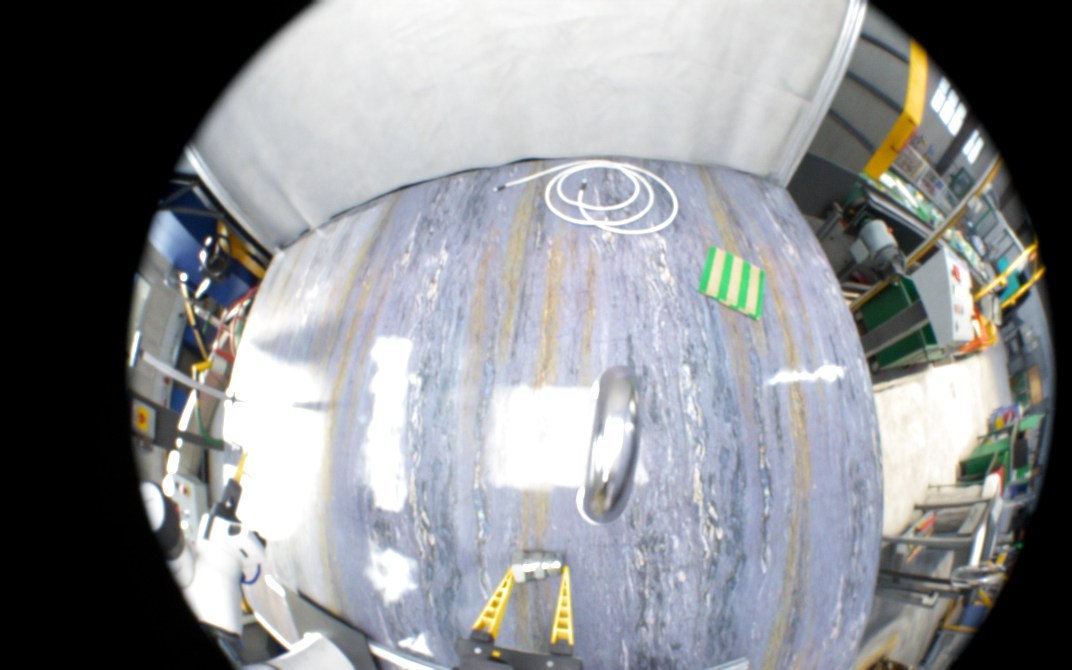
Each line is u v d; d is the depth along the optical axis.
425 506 0.339
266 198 0.346
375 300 0.445
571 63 0.329
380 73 0.229
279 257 0.532
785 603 0.283
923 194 0.949
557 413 0.383
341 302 0.449
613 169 0.548
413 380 0.396
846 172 0.657
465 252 0.471
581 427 0.377
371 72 0.216
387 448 0.363
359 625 0.253
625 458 0.259
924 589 0.413
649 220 0.493
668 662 0.264
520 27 0.231
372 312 0.437
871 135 0.465
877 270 0.888
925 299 0.531
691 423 0.378
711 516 0.338
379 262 0.476
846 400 0.384
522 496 0.349
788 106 0.347
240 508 0.281
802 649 0.240
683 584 0.308
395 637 0.257
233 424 0.352
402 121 0.375
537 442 0.371
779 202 0.538
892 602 0.767
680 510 0.342
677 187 0.531
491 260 0.463
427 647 0.259
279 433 0.358
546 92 0.392
